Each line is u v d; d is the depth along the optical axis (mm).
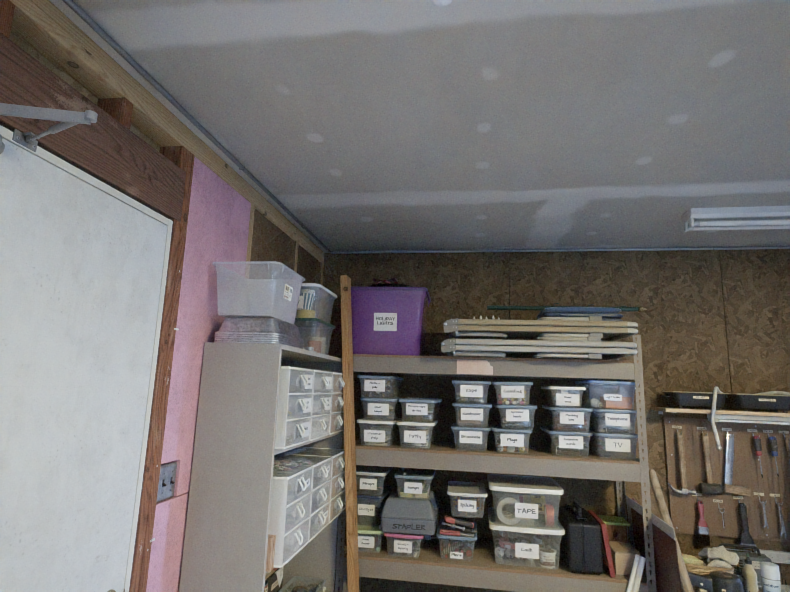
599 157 1956
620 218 2621
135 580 1562
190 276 1849
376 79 1506
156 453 1655
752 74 1436
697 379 2982
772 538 2764
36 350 1205
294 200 2513
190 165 1845
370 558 2622
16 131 1149
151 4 1242
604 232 2854
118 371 1478
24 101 1175
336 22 1277
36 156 1205
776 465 2777
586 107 1619
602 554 2624
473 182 2226
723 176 2093
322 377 2334
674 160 1964
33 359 1197
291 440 1946
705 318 3036
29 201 1186
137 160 1560
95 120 1038
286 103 1651
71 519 1313
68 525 1304
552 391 2946
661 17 1230
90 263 1370
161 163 1679
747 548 2719
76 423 1326
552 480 2862
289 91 1582
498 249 3240
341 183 2284
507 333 2885
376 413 2790
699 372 2987
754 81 1467
